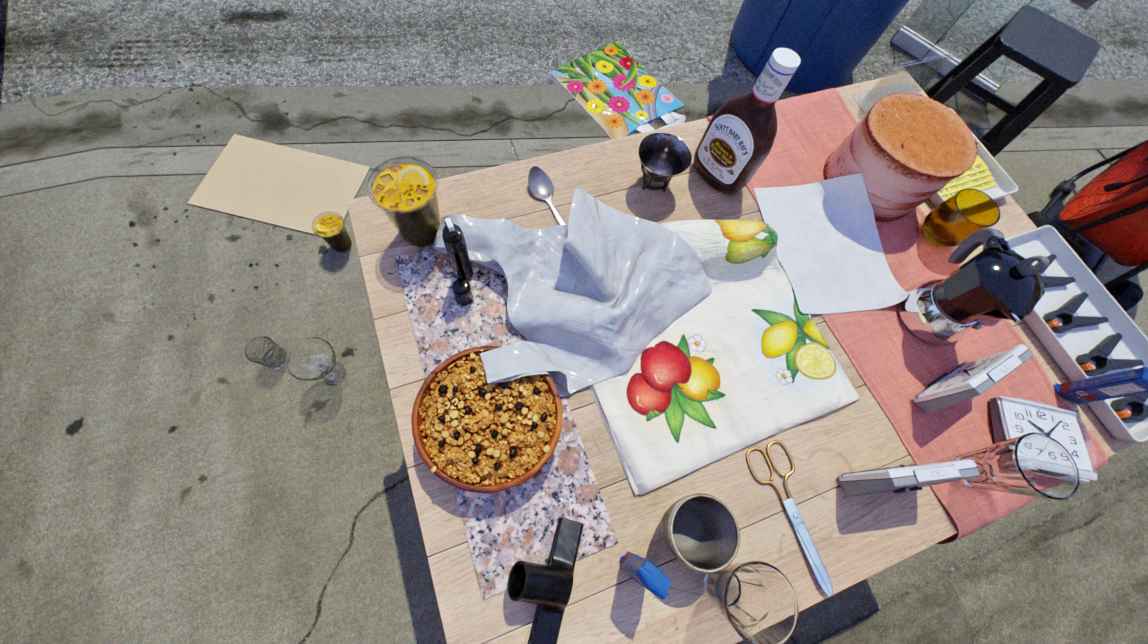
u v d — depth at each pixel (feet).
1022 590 4.305
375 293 2.308
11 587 3.688
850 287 2.539
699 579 1.940
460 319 2.282
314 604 3.811
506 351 2.016
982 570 4.342
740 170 2.505
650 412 2.167
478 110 5.972
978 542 4.436
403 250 2.411
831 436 2.222
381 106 5.865
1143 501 4.725
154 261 4.827
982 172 2.916
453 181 2.602
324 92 5.875
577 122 6.033
